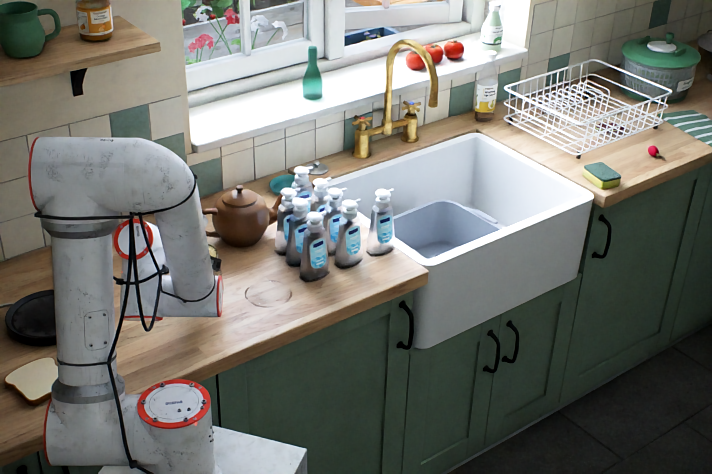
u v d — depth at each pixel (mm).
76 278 1519
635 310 3202
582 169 2828
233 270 2348
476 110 3058
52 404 1584
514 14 3153
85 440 1564
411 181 2910
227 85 2773
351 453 2595
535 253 2648
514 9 3146
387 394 2559
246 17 2736
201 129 2602
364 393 2510
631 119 3122
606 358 3231
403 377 2568
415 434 2726
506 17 3186
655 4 3479
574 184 2760
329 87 2854
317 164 2750
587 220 2732
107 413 1571
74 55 2042
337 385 2427
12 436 1861
